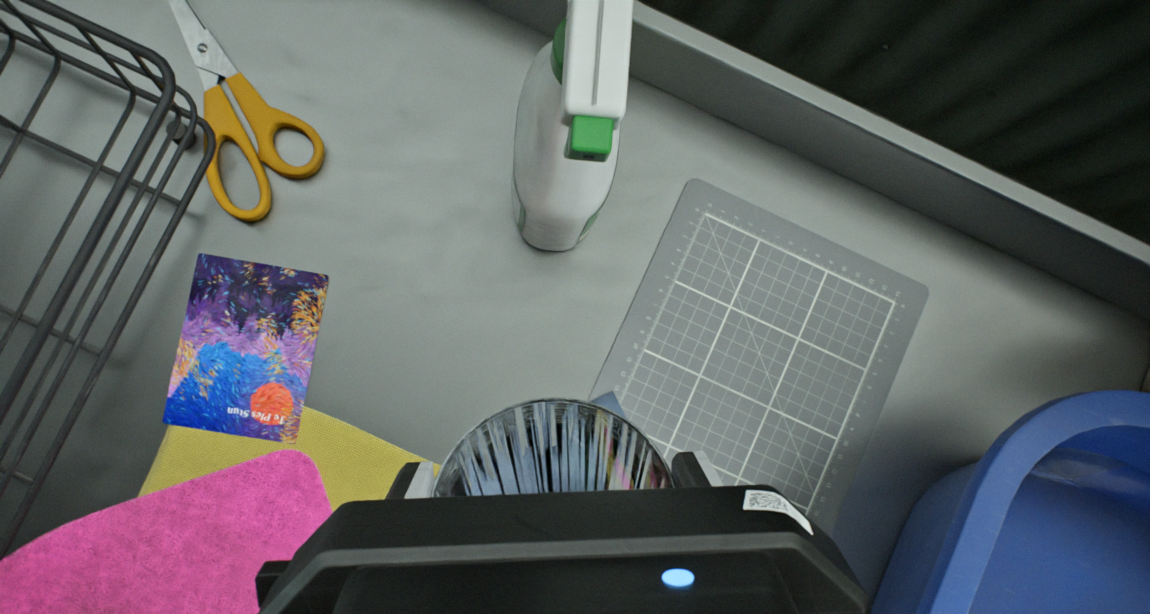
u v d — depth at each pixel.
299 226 0.613
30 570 0.571
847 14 1.220
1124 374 0.650
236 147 0.614
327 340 0.607
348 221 0.616
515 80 0.634
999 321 0.646
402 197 0.620
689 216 0.632
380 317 0.611
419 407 0.608
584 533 0.183
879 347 0.634
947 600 0.473
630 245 0.630
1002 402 0.641
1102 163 1.271
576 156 0.368
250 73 0.619
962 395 0.639
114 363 0.595
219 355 0.599
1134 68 1.071
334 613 0.167
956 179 0.574
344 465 0.599
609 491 0.201
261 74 0.620
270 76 0.620
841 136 0.587
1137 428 0.493
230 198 0.611
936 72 1.261
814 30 1.287
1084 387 0.647
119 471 0.589
